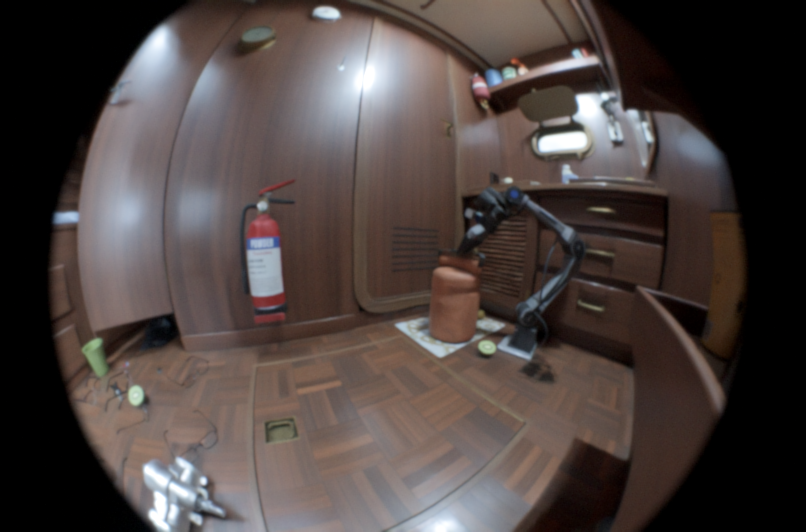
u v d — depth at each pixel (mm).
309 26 310
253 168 466
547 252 627
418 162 793
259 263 448
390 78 612
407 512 151
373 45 491
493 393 411
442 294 651
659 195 184
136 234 235
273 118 444
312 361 538
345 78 516
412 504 165
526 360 530
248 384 381
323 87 490
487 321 856
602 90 316
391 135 697
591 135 531
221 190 423
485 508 139
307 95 473
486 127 992
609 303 417
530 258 697
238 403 308
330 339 682
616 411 210
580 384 358
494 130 1041
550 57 450
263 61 312
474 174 991
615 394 261
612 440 148
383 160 708
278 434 278
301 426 302
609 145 463
